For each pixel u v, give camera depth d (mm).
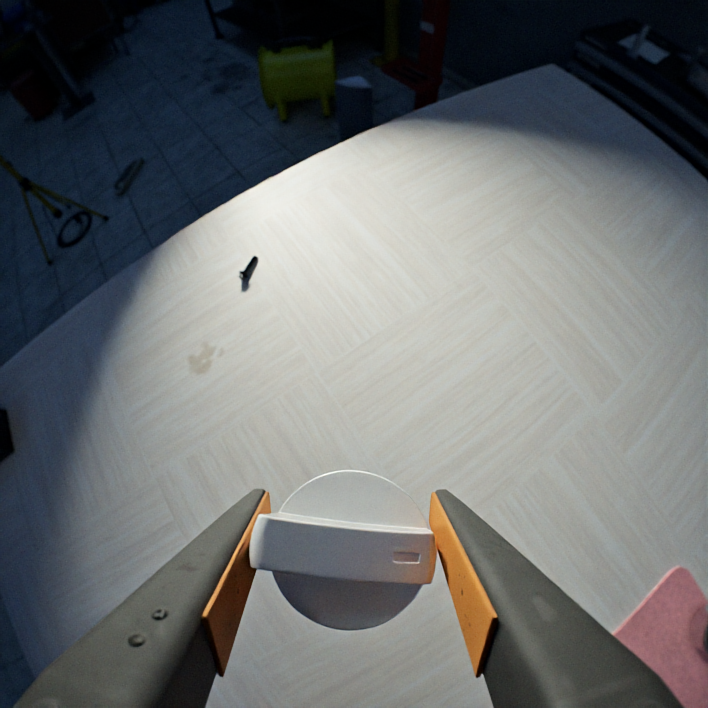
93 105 2274
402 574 73
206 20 2715
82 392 370
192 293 407
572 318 363
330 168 466
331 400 350
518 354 353
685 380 324
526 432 323
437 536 88
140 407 359
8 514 315
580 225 409
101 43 2865
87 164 1939
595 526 282
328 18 1984
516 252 398
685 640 217
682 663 208
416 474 318
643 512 279
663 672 209
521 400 335
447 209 427
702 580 240
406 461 323
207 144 1852
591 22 1036
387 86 1949
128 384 370
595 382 335
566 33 1162
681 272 375
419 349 363
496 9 1340
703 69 731
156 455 338
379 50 2144
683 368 329
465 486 310
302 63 1542
